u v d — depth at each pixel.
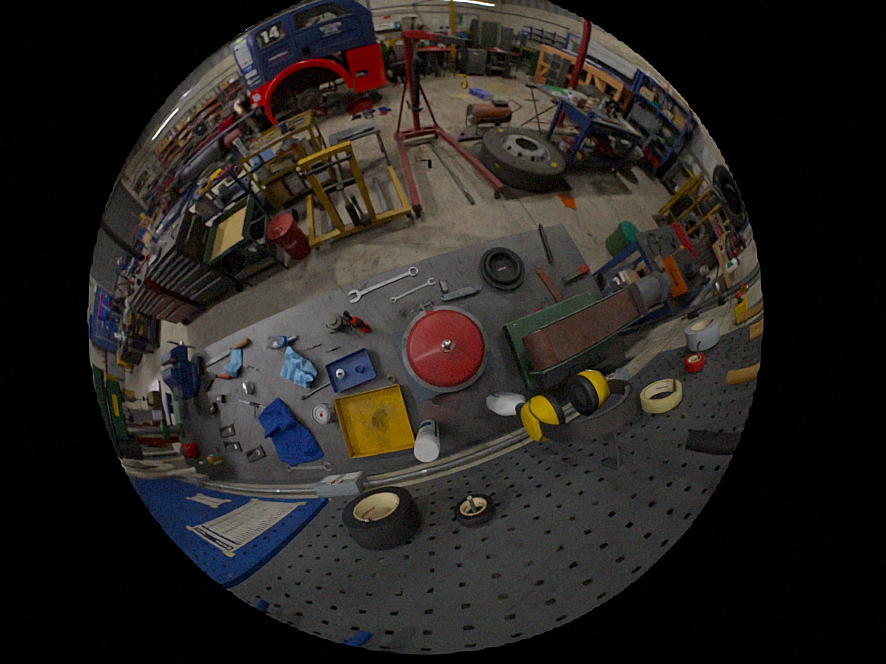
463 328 0.477
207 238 1.329
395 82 3.209
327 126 2.683
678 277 0.674
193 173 2.103
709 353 0.223
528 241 0.860
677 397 0.207
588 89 1.749
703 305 0.488
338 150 1.057
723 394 0.101
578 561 0.087
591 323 0.523
